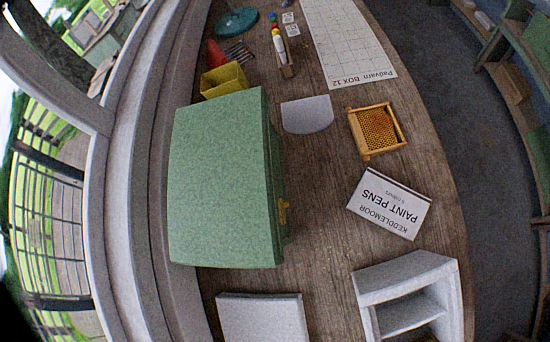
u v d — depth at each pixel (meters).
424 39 1.632
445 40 1.606
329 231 0.392
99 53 1.389
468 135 1.262
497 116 1.267
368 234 0.379
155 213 0.311
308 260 0.376
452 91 1.405
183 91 0.471
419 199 0.359
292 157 0.458
